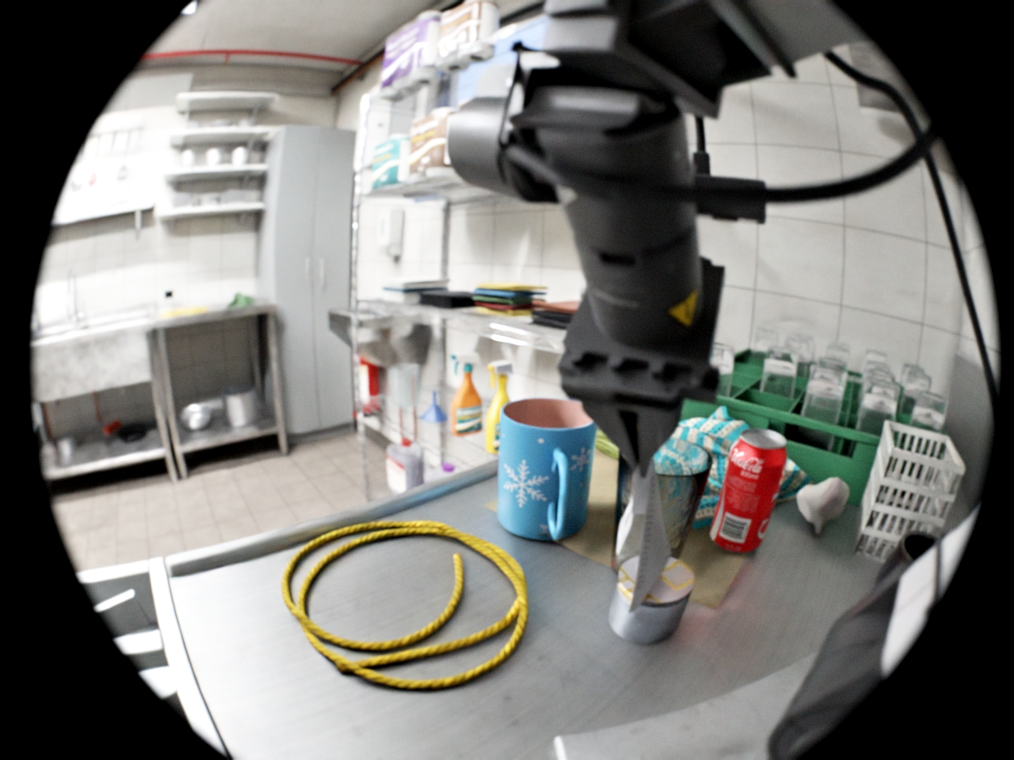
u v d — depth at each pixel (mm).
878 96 550
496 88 189
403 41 1275
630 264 172
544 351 1590
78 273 1553
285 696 199
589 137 138
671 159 138
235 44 1684
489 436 1313
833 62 119
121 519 1361
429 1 1703
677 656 263
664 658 263
